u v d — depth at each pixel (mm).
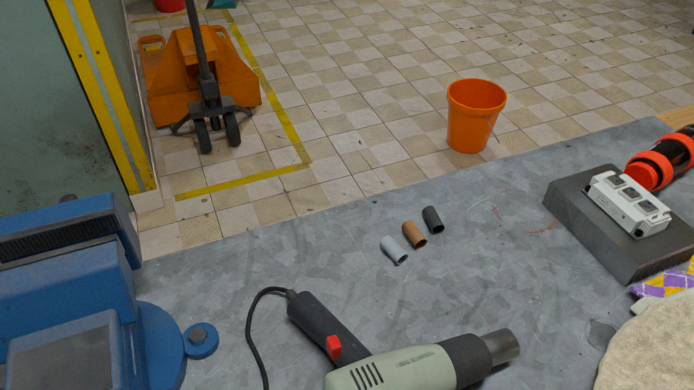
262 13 3380
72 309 453
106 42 1602
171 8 3351
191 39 2012
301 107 2539
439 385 490
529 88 2684
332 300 624
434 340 584
